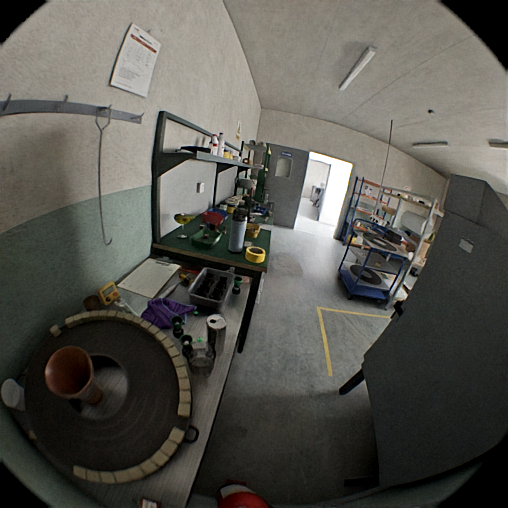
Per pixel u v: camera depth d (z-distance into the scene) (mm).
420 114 1285
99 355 410
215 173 1823
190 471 193
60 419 149
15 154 160
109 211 637
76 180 424
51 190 334
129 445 187
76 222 474
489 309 194
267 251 1152
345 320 1821
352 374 1179
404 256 1753
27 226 272
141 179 790
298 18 602
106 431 193
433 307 502
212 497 327
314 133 3596
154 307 638
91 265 586
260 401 984
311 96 2346
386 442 356
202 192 1616
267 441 712
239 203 2324
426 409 286
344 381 1123
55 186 345
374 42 556
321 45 930
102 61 255
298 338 1557
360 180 3805
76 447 112
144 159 759
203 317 679
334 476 416
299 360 1331
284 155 3877
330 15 446
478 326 225
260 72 1857
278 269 2692
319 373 1211
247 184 2959
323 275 2713
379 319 1848
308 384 1119
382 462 274
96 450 136
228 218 1690
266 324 1685
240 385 1088
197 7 370
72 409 194
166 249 1030
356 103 2013
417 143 2239
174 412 301
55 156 304
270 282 2355
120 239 748
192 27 492
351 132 3362
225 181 2273
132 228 823
